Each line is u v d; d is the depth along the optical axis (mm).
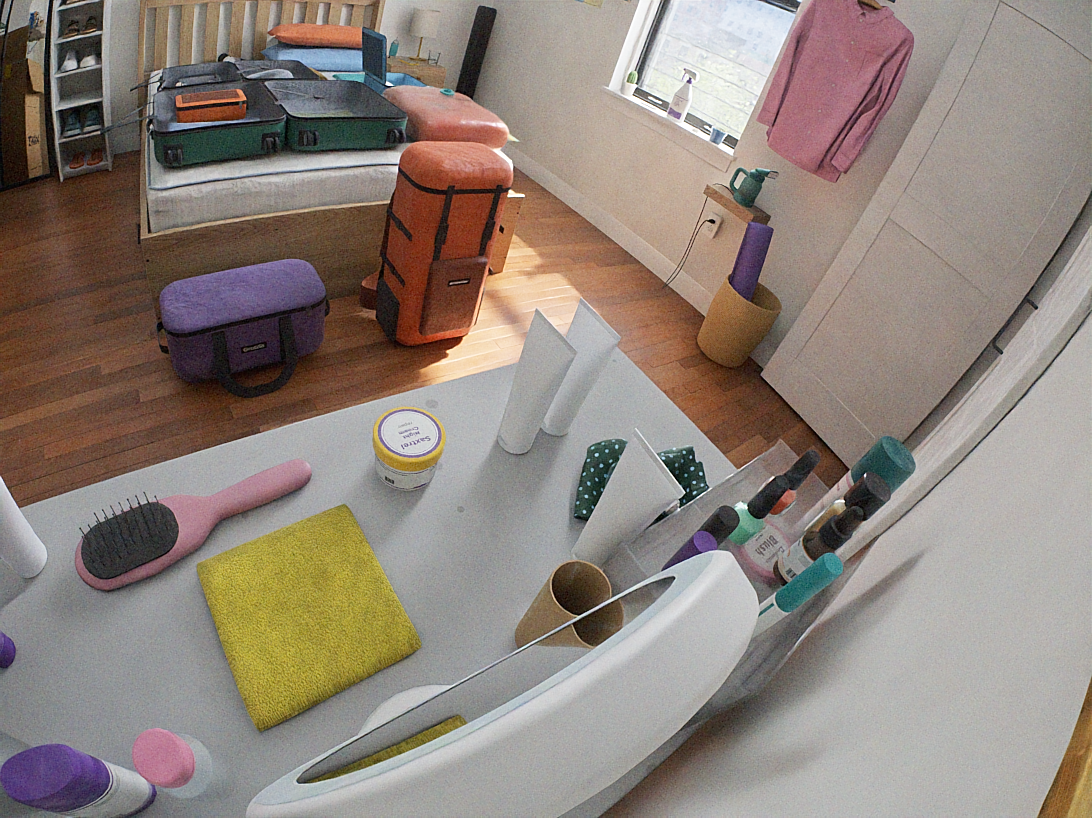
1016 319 1322
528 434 526
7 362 1153
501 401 599
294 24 2219
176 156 1176
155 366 1365
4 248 1475
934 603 252
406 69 2775
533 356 474
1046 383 371
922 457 963
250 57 2416
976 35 1080
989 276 1345
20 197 1746
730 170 2192
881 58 1357
